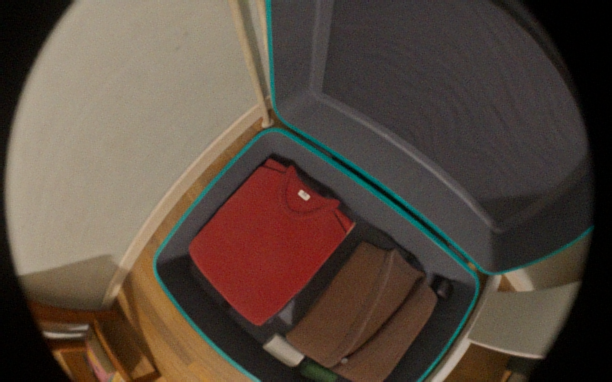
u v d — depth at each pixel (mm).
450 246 286
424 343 272
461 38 121
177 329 379
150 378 234
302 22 243
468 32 105
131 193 365
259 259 354
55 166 120
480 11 61
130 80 213
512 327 128
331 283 323
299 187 408
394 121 324
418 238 334
